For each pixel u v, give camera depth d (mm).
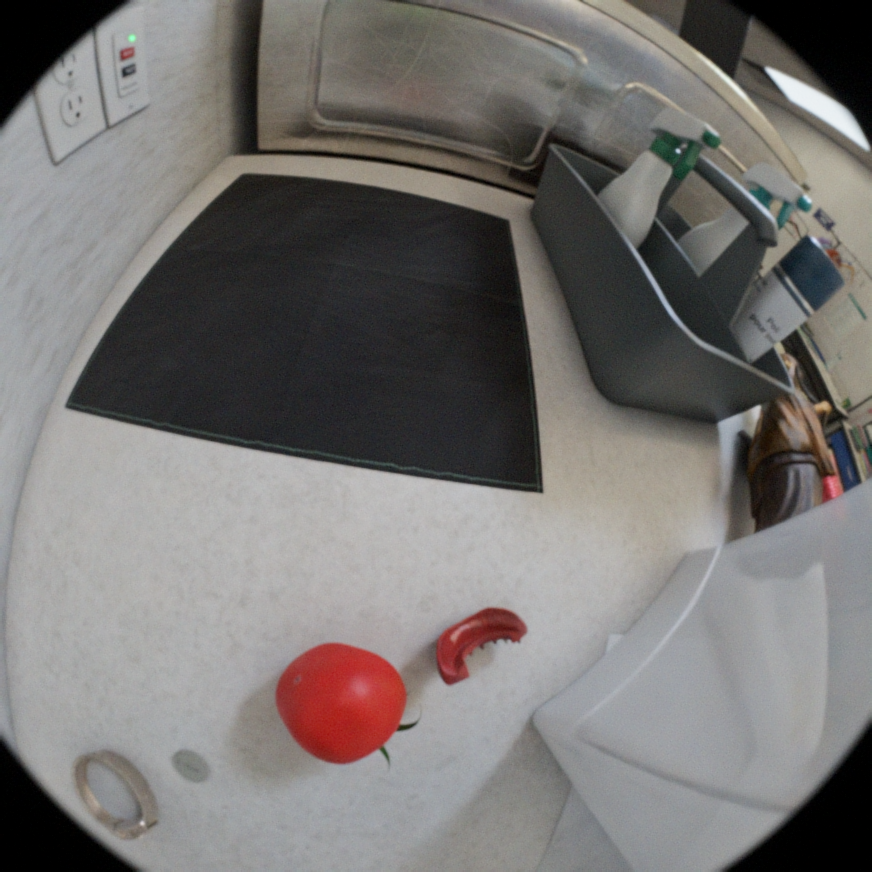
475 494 225
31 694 75
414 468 222
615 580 221
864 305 1256
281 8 178
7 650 79
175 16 98
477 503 223
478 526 216
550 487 242
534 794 138
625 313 245
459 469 229
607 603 211
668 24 1343
